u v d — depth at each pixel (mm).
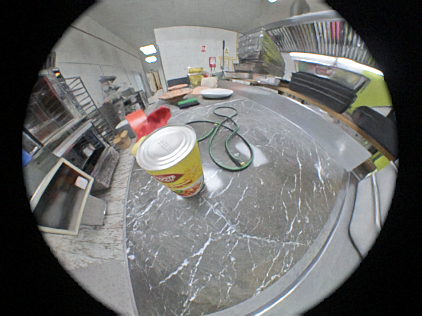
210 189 150
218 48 1586
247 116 341
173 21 1633
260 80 433
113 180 981
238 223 108
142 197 136
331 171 134
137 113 874
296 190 128
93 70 851
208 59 1771
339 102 126
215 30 1185
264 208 118
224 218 115
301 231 76
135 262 55
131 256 60
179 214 120
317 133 219
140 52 3523
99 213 528
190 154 82
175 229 103
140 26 1292
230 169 170
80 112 494
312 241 58
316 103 222
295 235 75
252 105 447
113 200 767
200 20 1836
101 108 1162
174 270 59
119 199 794
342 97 109
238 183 155
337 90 117
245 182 155
